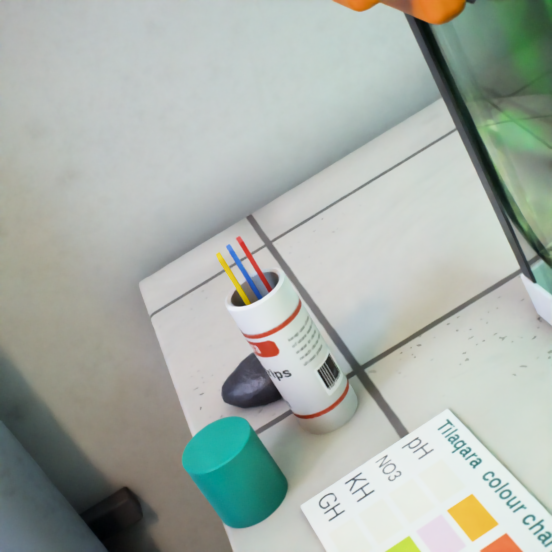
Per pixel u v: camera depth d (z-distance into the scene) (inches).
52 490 31.45
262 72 30.83
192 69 30.29
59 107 29.76
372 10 30.93
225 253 30.35
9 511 29.82
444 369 21.08
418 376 21.31
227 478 19.47
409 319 23.11
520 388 19.52
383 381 21.74
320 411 20.95
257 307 19.72
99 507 34.75
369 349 22.92
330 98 31.66
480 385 20.15
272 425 22.39
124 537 35.86
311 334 20.44
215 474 19.41
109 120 30.26
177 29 29.74
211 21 29.89
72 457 34.18
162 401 34.21
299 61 30.98
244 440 19.60
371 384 21.86
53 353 32.61
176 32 29.77
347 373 22.60
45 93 29.52
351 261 26.42
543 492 17.21
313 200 30.36
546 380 19.36
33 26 28.75
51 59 29.21
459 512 17.59
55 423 33.56
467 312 22.27
